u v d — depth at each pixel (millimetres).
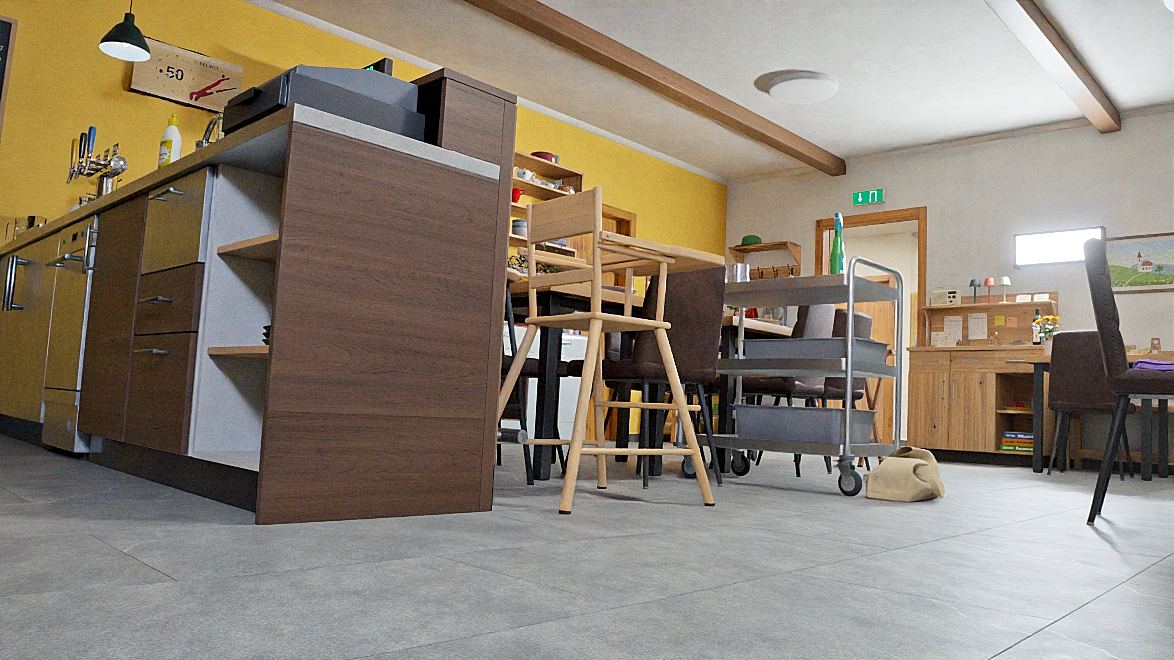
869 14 4848
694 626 1088
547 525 1951
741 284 3441
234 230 2173
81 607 996
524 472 3447
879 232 10481
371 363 1913
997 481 4256
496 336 2182
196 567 1270
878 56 5408
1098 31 4845
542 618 1091
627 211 7410
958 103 6116
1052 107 6066
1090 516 2423
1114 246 6036
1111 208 6082
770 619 1143
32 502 1809
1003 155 6673
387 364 1943
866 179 7498
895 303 10386
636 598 1236
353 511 1867
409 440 1980
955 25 4909
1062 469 5363
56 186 4216
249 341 2194
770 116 6629
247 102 1974
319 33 5322
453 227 2092
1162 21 4659
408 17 5205
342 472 1851
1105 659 992
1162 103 5836
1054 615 1225
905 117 6471
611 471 3748
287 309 1770
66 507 1773
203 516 1780
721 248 8455
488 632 1010
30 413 3255
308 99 1886
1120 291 5972
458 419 2086
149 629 928
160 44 4576
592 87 6225
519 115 6544
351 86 1978
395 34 5460
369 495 1898
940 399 6398
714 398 8294
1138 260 5916
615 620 1100
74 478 2307
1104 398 4891
